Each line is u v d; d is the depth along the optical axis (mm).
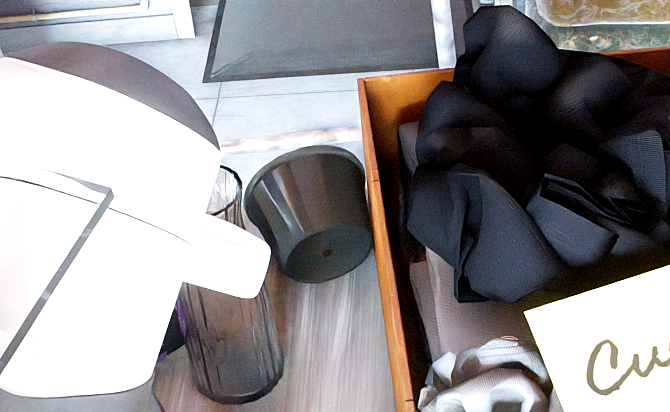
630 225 692
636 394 589
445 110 761
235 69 2449
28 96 425
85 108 424
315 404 861
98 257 417
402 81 913
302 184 918
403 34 2498
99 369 417
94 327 415
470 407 614
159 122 431
